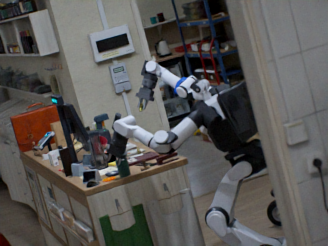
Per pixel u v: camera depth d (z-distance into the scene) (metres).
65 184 5.803
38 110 7.301
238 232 5.398
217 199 5.394
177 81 5.720
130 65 8.073
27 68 10.034
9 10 9.022
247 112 5.193
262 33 3.717
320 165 3.756
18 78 9.892
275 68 3.739
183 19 12.792
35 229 8.813
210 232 7.187
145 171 5.346
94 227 5.288
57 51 8.070
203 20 11.310
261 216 7.252
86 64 7.964
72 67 7.932
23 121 7.278
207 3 11.007
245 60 3.811
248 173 5.260
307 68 3.781
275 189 3.913
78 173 5.706
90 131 6.564
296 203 3.794
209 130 5.118
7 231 9.037
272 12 3.723
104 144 6.177
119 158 5.271
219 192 5.381
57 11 7.866
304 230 3.811
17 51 9.407
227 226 5.409
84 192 5.256
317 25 3.782
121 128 5.128
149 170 5.352
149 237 5.342
